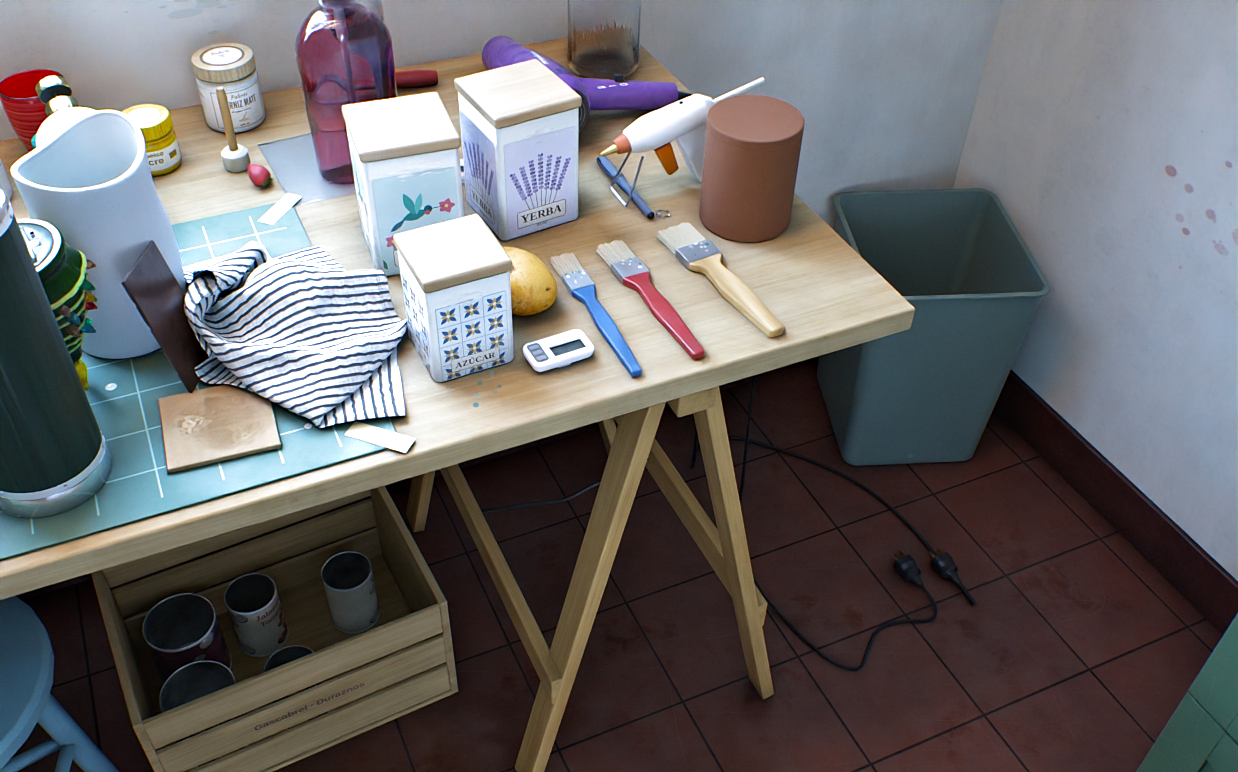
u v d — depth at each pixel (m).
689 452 2.100
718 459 1.290
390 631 1.553
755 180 1.178
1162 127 1.673
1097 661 1.779
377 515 1.806
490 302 1.024
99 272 1.002
